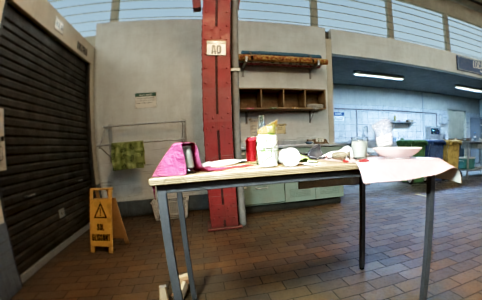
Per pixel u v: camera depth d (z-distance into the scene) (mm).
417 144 5614
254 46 3995
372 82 7978
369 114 8688
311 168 1026
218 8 2705
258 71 4071
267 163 1073
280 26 4088
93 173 3265
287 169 995
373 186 5587
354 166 1088
